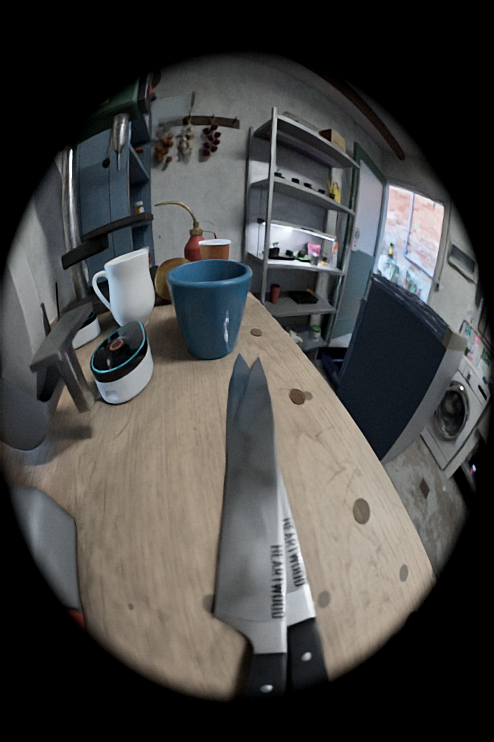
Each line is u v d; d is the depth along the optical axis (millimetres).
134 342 179
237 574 83
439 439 906
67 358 83
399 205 3129
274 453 139
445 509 590
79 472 110
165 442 149
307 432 164
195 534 103
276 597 71
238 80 534
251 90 616
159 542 94
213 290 167
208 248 349
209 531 105
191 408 176
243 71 474
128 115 154
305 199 1222
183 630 57
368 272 1916
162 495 118
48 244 257
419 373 603
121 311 229
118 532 90
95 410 160
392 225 3729
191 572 85
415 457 1016
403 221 3236
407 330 669
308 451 150
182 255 1285
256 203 1226
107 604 51
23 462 83
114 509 101
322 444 155
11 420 52
